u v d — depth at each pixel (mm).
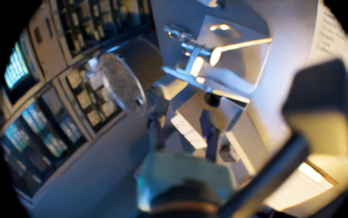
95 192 2370
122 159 2707
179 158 94
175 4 276
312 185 323
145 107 919
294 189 380
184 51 171
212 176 88
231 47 176
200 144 403
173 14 297
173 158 93
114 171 2630
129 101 1049
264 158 365
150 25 1269
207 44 173
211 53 154
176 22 307
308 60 193
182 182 80
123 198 2706
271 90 278
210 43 175
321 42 158
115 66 884
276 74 252
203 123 170
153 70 873
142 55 844
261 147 363
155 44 910
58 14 614
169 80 356
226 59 293
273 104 293
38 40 599
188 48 166
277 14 182
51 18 587
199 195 71
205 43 174
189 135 407
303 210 410
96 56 1006
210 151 124
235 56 277
